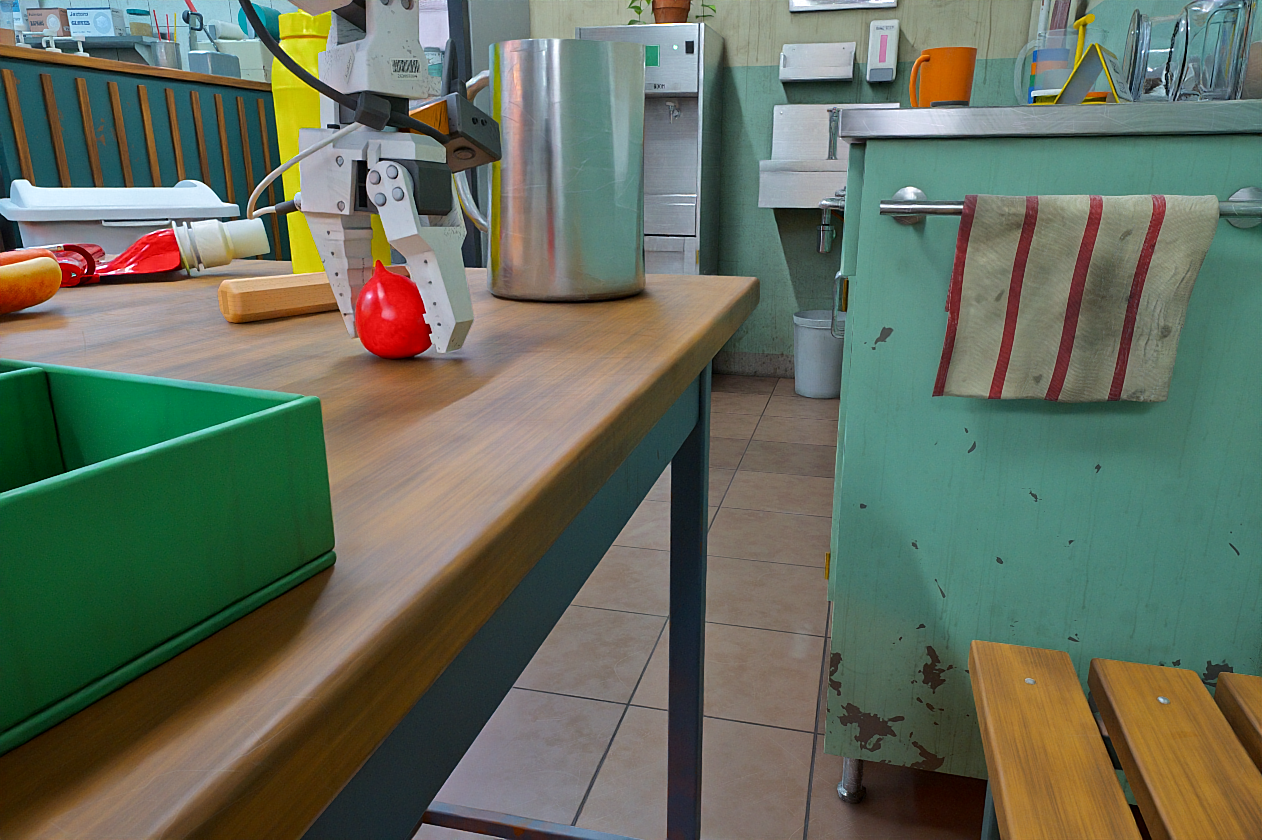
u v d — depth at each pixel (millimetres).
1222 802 580
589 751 1335
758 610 1756
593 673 1538
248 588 189
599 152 601
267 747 151
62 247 682
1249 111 865
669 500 2330
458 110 467
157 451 166
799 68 3239
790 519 2208
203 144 2986
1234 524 980
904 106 3294
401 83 407
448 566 216
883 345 1019
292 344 476
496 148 497
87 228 1907
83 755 147
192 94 2926
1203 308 930
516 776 1281
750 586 1856
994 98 3216
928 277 987
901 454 1048
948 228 968
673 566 798
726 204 3546
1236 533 982
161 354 449
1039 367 926
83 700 157
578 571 447
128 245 1957
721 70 3379
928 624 1096
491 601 236
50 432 233
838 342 3279
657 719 1411
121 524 160
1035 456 1011
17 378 224
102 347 465
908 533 1071
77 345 470
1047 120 907
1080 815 565
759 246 3559
